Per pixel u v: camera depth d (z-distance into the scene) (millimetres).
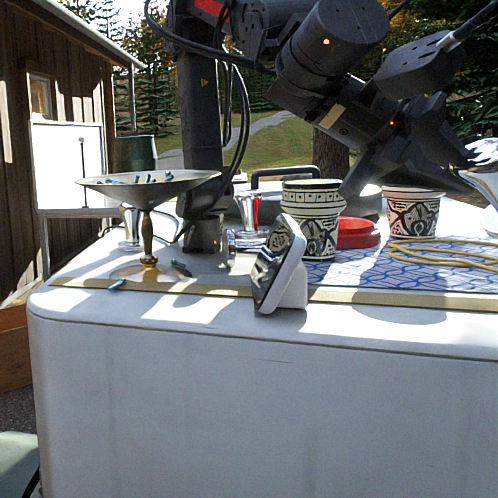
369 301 475
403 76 353
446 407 381
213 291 542
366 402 405
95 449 528
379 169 408
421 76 344
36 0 3051
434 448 389
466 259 590
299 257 433
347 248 675
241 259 678
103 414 516
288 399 431
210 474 475
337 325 429
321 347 413
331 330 420
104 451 523
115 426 512
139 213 775
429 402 385
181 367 469
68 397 532
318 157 6172
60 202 3548
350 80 418
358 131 418
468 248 638
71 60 4892
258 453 451
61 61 4616
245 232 805
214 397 460
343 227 695
